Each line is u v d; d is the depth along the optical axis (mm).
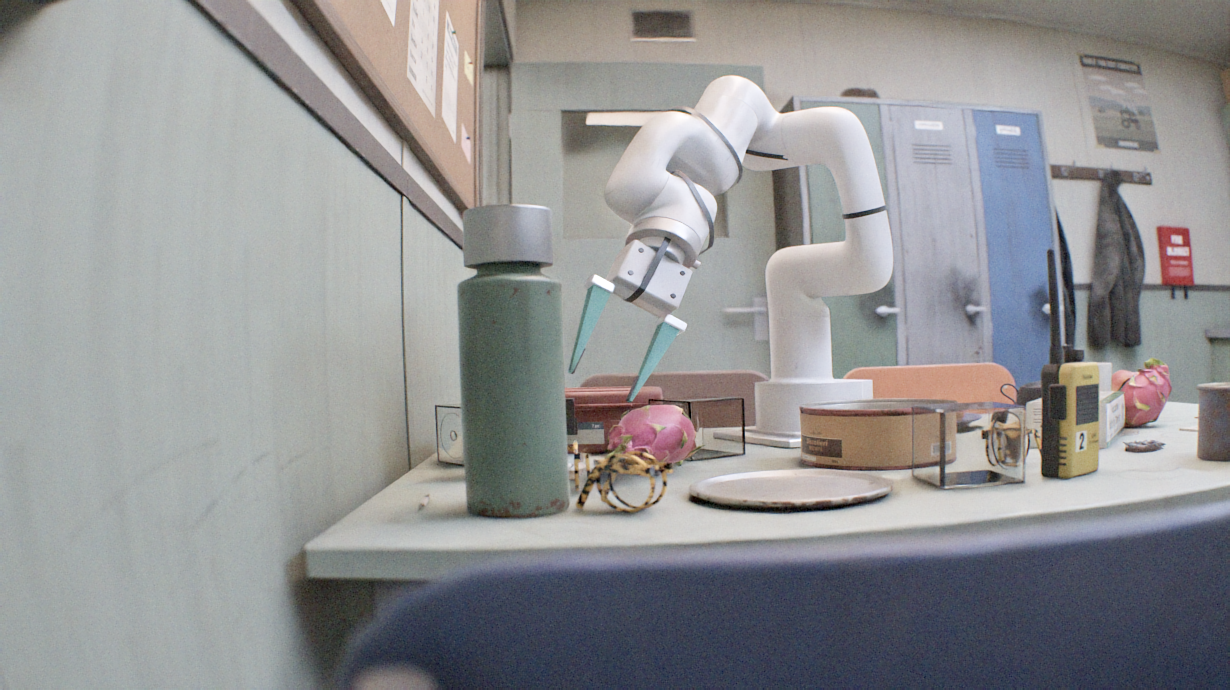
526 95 2713
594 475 649
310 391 620
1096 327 3027
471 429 635
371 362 821
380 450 839
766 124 1034
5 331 241
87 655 265
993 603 179
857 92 2757
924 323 2609
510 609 181
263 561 490
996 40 3107
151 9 333
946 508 596
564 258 2721
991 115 2634
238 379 477
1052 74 3121
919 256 2611
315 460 621
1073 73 3126
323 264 663
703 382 1702
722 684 183
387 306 901
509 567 182
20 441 247
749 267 2788
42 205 264
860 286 1048
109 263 323
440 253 1277
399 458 928
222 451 445
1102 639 181
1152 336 3135
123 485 326
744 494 677
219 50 428
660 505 668
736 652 182
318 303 648
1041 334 2635
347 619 661
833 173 1012
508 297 625
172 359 388
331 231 687
